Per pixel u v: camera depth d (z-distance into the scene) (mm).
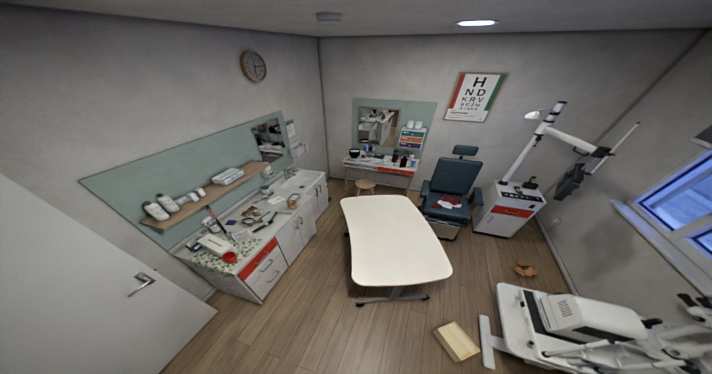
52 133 940
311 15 1038
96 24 966
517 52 2082
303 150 2740
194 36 1338
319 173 2718
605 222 2015
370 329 1849
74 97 968
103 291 1118
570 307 1034
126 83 1113
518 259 2467
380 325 1876
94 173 1099
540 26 1531
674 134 1675
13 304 856
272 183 2517
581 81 2092
